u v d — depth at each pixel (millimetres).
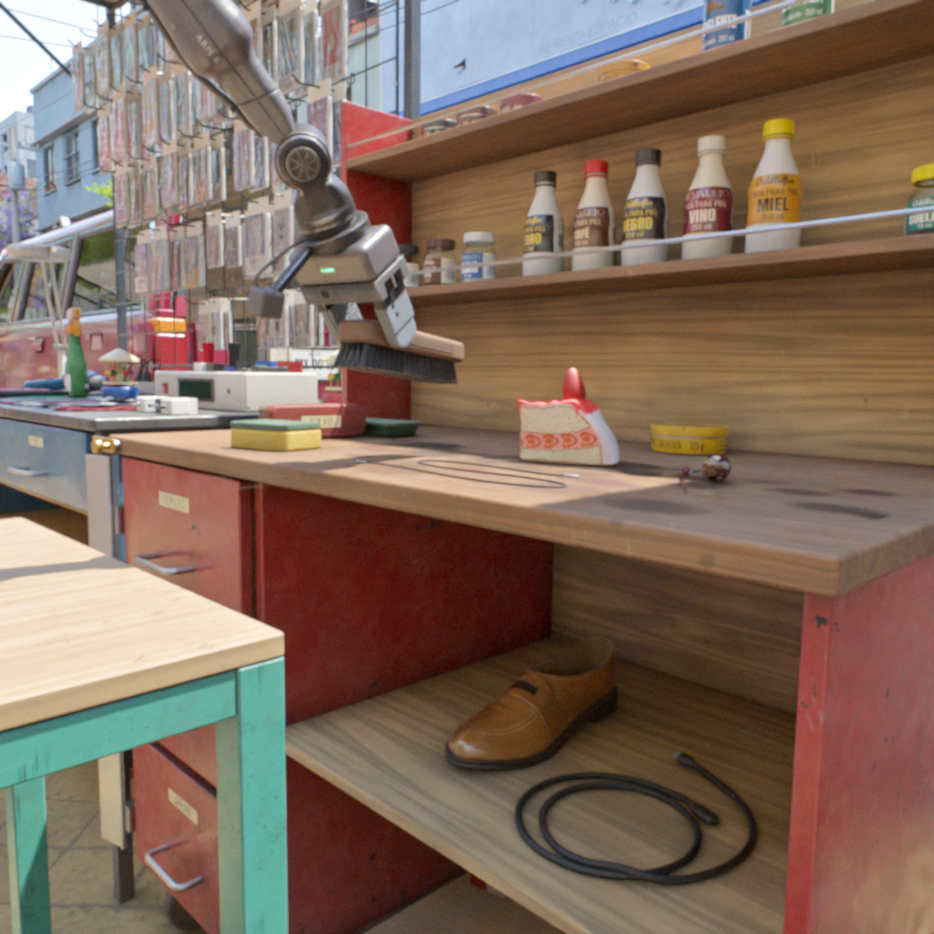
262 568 908
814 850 471
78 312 2019
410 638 1073
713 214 947
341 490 743
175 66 2059
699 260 899
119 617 542
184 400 1316
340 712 988
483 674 1119
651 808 778
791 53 846
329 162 700
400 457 893
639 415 1139
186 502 992
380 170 1358
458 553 1121
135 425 1235
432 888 1143
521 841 720
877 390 910
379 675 1041
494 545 1171
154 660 463
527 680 915
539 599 1254
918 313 875
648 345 1120
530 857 697
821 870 481
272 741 517
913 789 597
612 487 676
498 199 1301
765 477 756
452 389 1411
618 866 664
